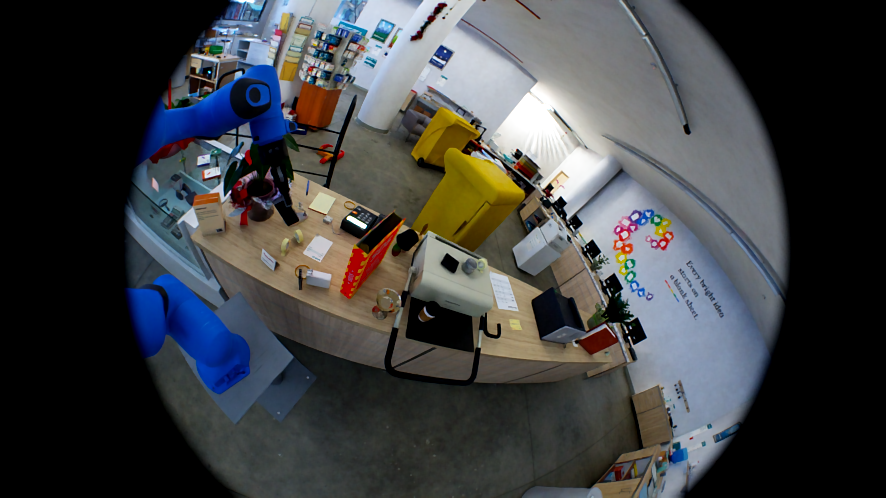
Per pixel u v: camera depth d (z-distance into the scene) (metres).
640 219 5.594
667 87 1.244
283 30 1.214
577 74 3.351
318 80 2.016
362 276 0.691
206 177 0.479
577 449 1.713
